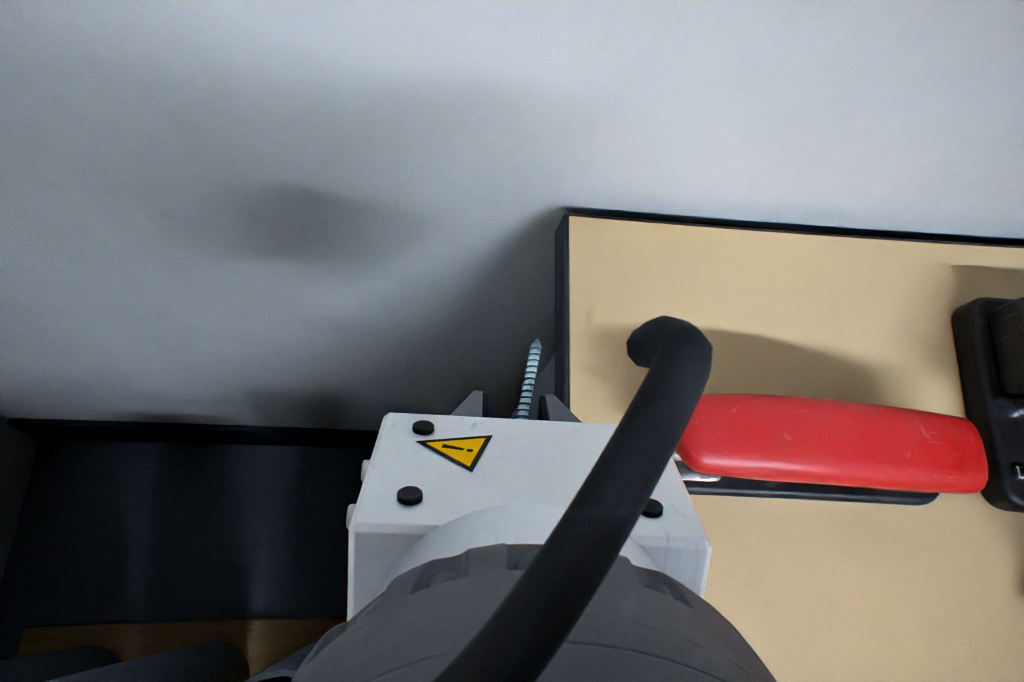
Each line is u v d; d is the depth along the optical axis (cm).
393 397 83.0
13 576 96.8
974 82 32.7
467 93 33.1
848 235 42.8
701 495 36.7
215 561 100.1
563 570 8.1
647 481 8.8
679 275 40.3
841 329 40.7
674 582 13.7
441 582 12.7
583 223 40.4
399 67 31.7
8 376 76.8
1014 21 29.6
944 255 43.0
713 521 36.4
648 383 9.7
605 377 37.9
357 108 34.3
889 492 37.5
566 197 41.2
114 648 94.1
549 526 16.2
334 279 52.5
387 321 60.2
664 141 36.2
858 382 39.9
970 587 37.4
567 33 29.7
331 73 32.2
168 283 53.9
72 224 46.0
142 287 54.7
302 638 97.1
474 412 26.8
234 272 51.8
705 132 35.6
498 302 55.9
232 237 46.8
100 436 99.9
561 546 8.2
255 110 34.8
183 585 98.8
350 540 17.3
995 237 45.6
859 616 36.2
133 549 99.3
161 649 94.7
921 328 41.4
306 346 66.6
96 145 38.0
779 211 42.5
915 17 29.2
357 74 32.2
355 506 18.8
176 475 102.6
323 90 33.2
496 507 16.9
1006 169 38.8
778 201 41.5
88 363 72.4
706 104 33.7
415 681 10.4
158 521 100.6
